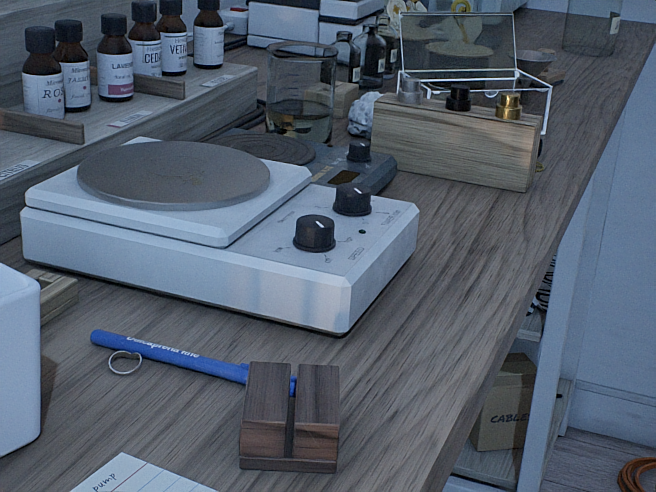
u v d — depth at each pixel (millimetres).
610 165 1917
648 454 2137
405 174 952
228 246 652
